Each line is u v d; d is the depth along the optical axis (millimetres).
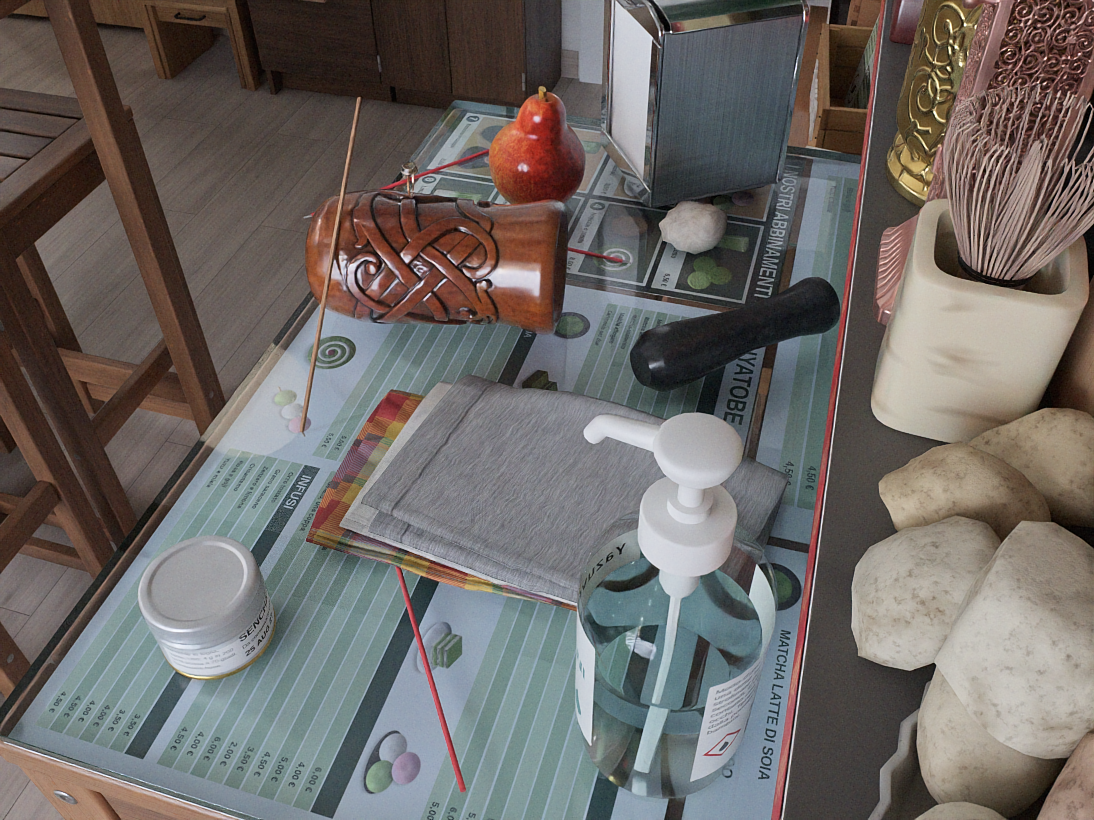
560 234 639
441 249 586
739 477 523
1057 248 319
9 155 1437
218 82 3169
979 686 239
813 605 322
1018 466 334
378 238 584
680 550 327
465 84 2862
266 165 2801
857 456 369
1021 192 323
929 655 286
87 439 1595
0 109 1532
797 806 275
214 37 3411
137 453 2011
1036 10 333
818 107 991
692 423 317
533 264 576
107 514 1713
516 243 580
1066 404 368
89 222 2608
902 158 487
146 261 1581
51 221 1427
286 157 2831
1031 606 233
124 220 1531
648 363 573
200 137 2919
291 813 424
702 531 329
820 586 327
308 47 2926
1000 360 339
